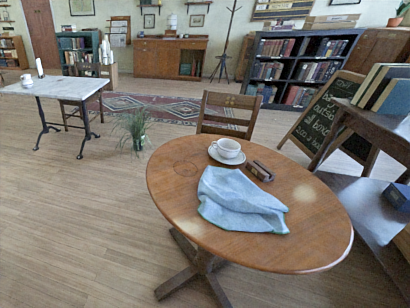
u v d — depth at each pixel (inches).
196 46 162.14
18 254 49.32
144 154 84.10
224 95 54.68
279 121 106.89
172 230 51.79
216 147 35.95
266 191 27.44
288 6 147.14
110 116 117.68
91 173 74.57
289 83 116.66
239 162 31.82
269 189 27.75
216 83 170.56
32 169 77.41
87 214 58.85
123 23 185.83
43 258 48.28
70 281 43.91
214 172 30.78
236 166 32.14
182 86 165.21
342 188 56.41
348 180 59.04
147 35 185.39
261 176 28.84
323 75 105.19
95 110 125.53
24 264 47.27
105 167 77.39
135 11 180.57
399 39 115.44
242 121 54.96
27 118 118.44
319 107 71.00
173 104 130.91
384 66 44.58
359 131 48.32
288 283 42.94
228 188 27.52
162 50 171.87
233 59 174.51
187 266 45.86
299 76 108.54
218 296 38.54
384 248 42.47
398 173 71.27
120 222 56.24
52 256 48.62
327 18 94.74
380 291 41.94
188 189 28.14
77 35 156.58
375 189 56.07
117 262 46.99
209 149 35.12
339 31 94.99
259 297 40.87
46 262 47.47
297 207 25.12
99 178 72.12
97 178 72.14
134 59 183.26
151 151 85.85
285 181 29.02
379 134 43.70
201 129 63.99
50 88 74.76
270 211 22.58
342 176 60.47
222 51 174.22
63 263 47.15
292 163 32.48
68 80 84.03
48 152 87.17
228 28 154.59
